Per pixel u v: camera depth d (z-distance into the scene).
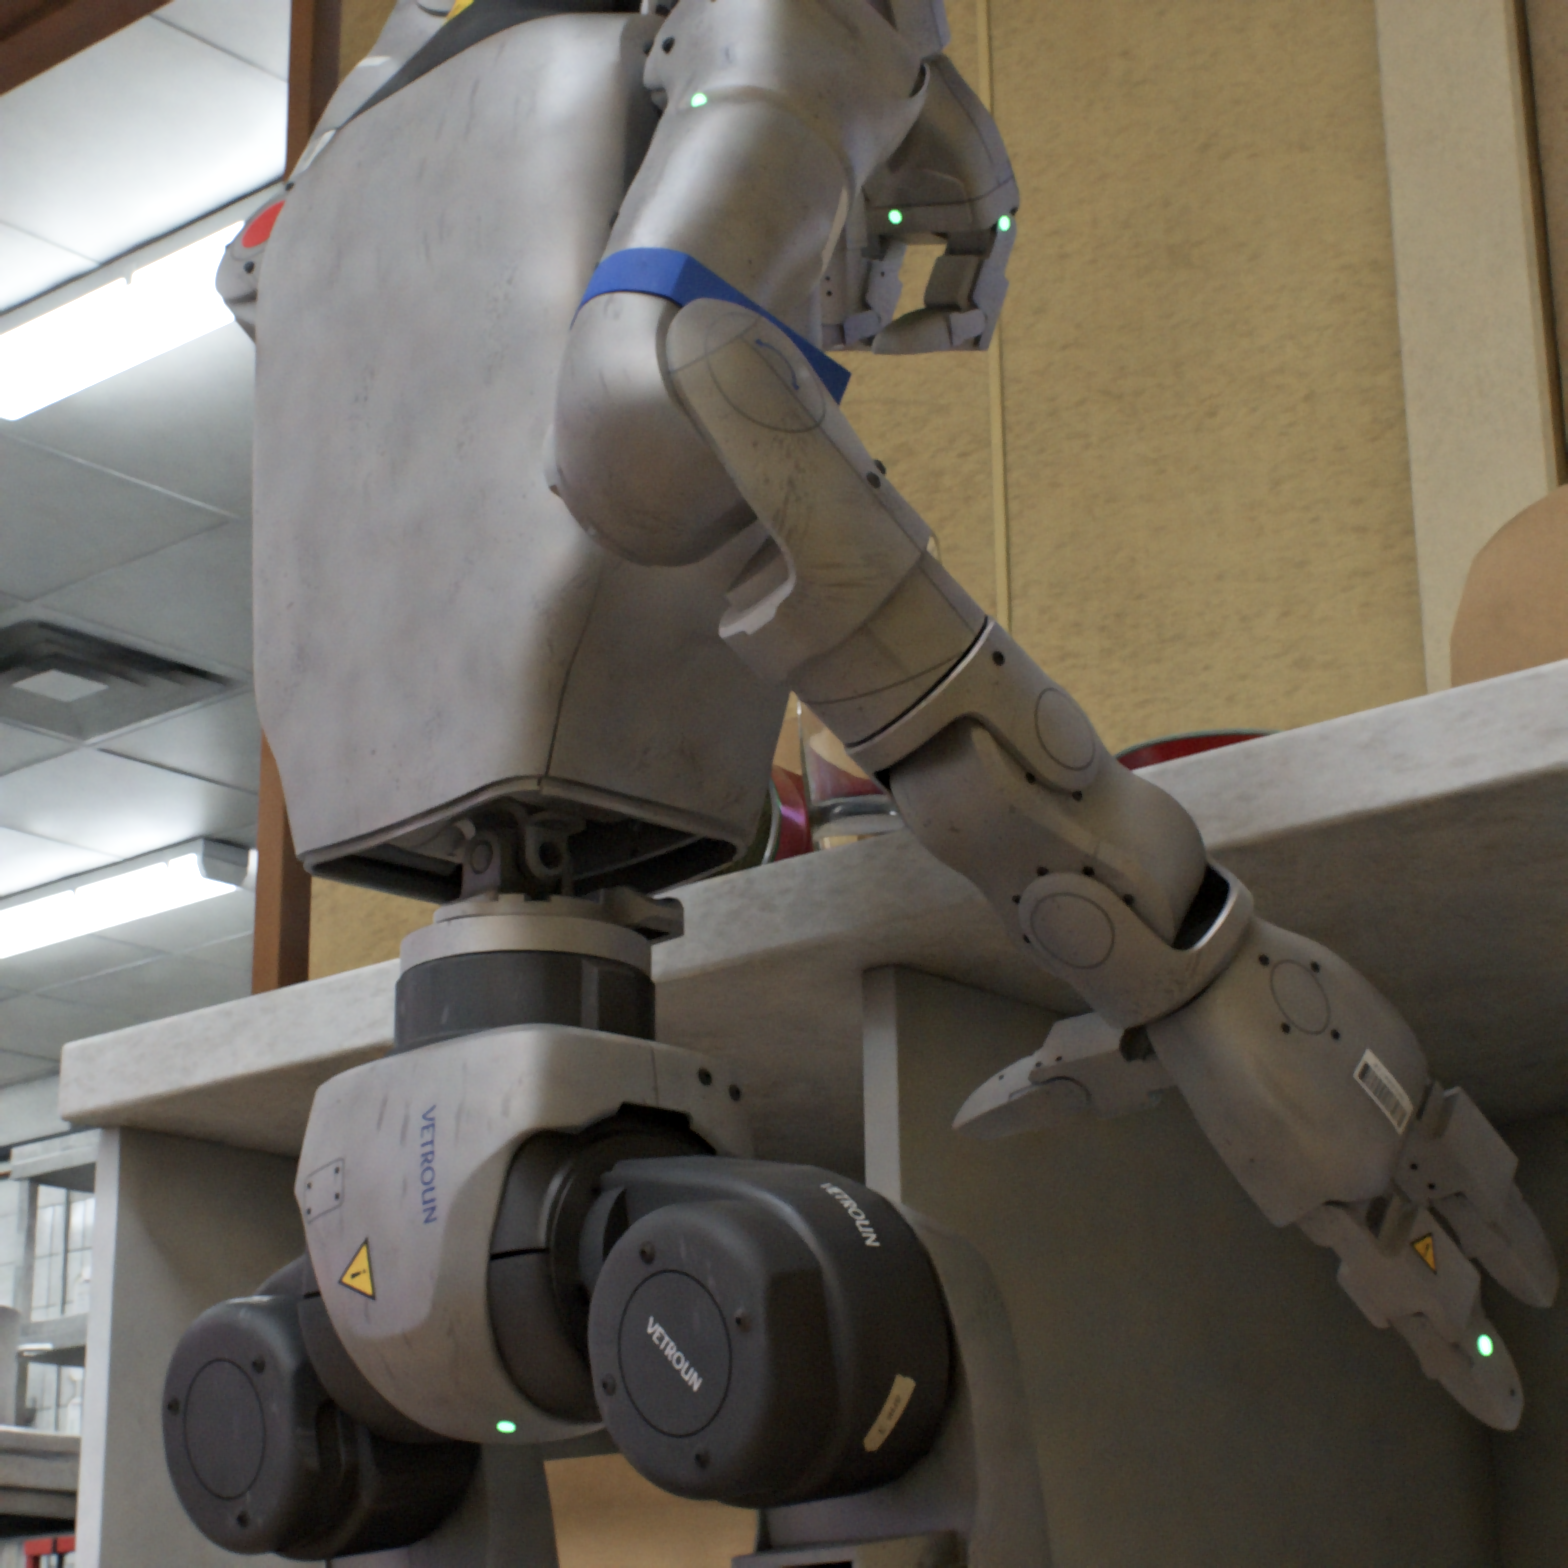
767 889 1.343
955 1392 0.992
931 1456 0.998
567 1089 1.038
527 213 1.101
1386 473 1.826
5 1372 3.650
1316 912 1.282
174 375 5.220
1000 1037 1.393
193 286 4.718
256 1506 1.121
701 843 1.158
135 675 6.618
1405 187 1.834
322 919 2.336
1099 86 2.033
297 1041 1.514
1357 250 1.874
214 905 8.140
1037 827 0.977
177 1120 1.621
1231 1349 1.475
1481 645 1.354
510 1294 1.023
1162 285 1.963
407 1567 1.177
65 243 4.788
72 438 5.447
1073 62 2.052
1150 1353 1.427
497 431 1.089
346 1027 1.494
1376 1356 1.567
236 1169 1.679
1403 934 1.315
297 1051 1.513
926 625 0.966
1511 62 1.808
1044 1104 1.057
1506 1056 1.522
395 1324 1.047
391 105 1.185
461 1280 1.031
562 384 0.972
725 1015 1.430
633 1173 1.029
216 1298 1.651
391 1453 1.124
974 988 1.387
